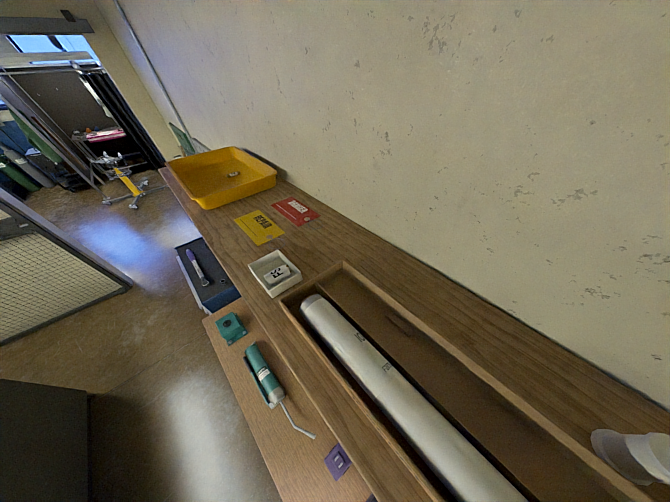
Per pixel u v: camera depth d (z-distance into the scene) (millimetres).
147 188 4222
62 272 1971
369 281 275
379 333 256
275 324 271
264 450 790
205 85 648
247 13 339
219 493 1275
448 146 220
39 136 3092
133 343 1953
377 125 270
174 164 601
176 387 1687
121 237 3101
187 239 3029
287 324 270
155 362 1828
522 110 165
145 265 2675
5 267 1720
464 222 251
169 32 638
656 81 119
